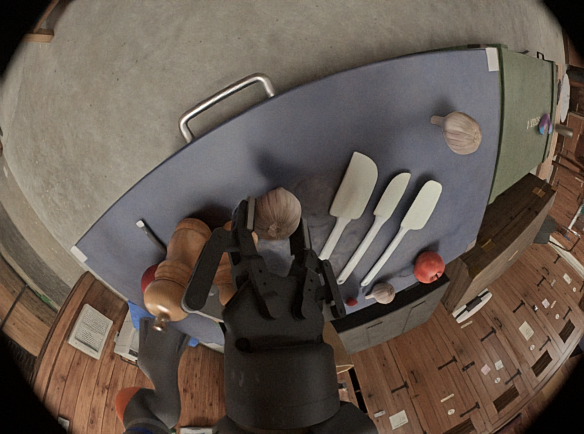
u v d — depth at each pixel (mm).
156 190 198
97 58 380
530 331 736
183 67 543
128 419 157
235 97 656
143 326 490
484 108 191
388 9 484
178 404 342
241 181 212
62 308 647
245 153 195
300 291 133
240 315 97
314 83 166
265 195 167
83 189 685
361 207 247
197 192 210
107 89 483
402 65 159
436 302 662
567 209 1124
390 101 182
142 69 495
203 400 1352
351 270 321
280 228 160
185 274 161
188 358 1619
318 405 62
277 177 216
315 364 78
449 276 722
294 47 577
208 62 556
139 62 473
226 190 215
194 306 83
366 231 285
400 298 609
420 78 168
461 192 279
